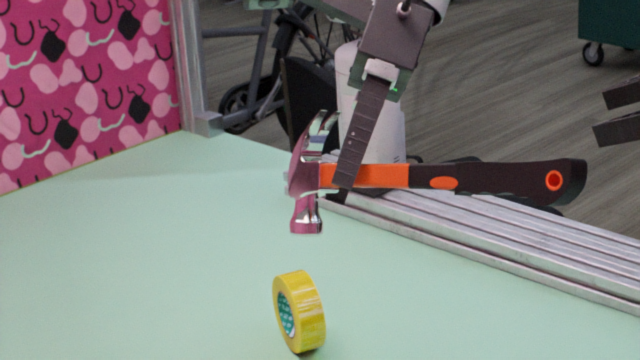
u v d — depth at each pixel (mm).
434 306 1405
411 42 943
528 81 5158
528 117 4703
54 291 1437
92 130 1844
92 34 1796
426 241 1564
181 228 1617
